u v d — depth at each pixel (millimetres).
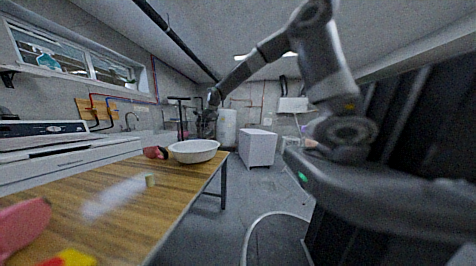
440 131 179
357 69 1825
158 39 1272
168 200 328
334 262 349
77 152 543
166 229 243
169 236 261
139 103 1458
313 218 471
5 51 665
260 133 1597
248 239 540
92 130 1025
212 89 445
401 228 137
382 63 1463
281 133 2710
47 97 812
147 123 1594
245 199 1048
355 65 1731
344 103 227
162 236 229
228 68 1957
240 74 375
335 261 346
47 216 243
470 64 159
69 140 585
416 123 206
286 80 2276
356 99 222
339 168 221
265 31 1114
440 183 166
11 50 680
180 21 1025
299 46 267
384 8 858
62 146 530
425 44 1095
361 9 870
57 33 921
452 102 171
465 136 172
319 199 188
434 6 833
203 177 460
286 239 544
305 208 961
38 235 223
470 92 159
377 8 859
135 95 1401
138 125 1472
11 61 683
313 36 236
